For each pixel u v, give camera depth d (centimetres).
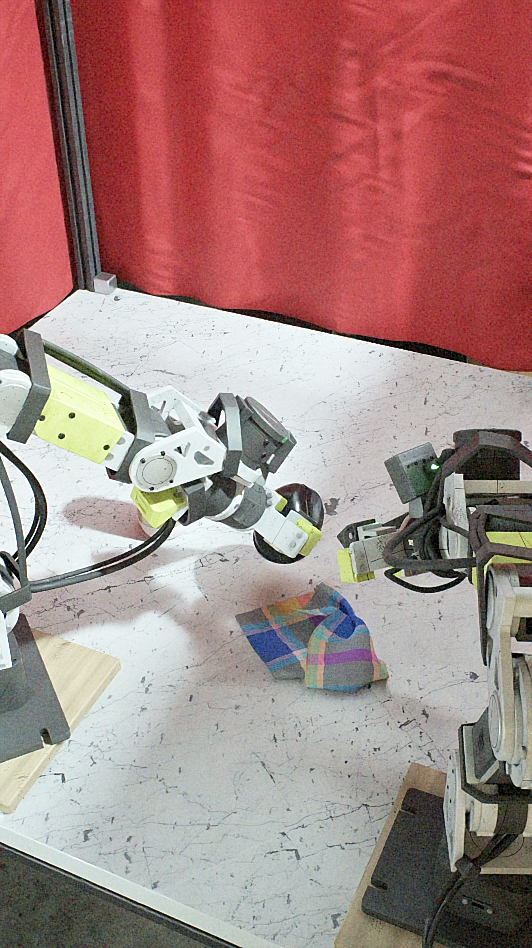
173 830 96.5
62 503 134.5
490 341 157.1
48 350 92.7
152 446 93.2
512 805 79.1
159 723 106.3
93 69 162.5
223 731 105.4
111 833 96.3
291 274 167.9
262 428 98.2
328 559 125.5
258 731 105.3
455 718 106.4
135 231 174.2
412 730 105.2
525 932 85.7
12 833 97.0
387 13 138.3
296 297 169.8
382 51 141.3
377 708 107.5
